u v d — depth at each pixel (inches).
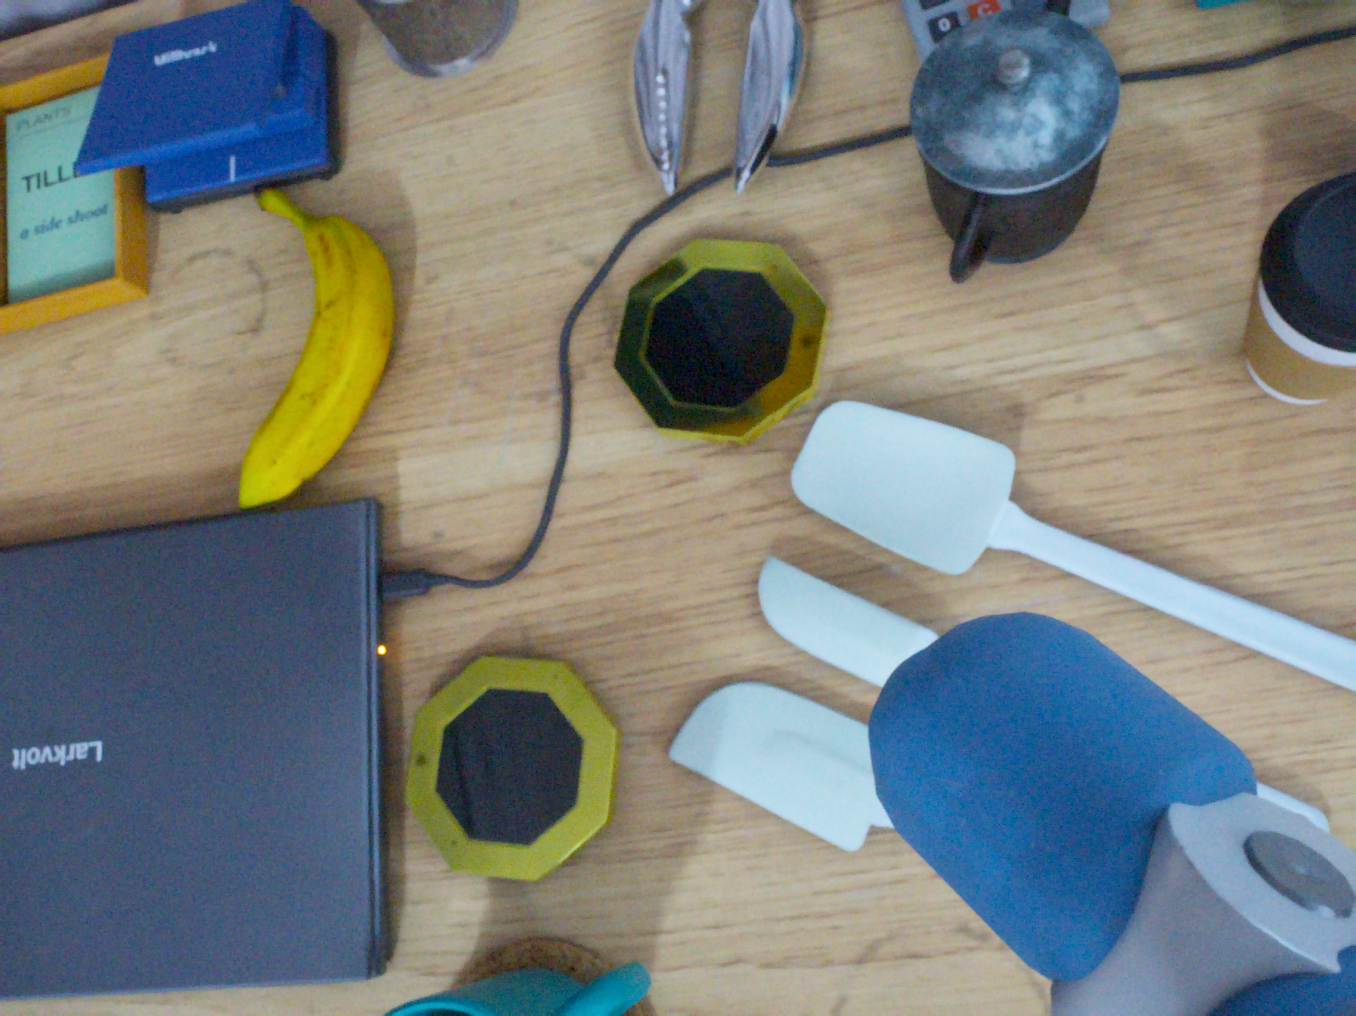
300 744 21.52
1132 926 2.86
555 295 23.33
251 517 22.79
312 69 24.60
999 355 21.04
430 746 21.46
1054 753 3.07
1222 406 19.97
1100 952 2.91
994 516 19.75
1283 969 2.58
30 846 22.33
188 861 21.52
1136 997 2.81
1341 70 20.75
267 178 24.99
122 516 24.52
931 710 3.28
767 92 22.30
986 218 19.42
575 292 23.25
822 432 20.87
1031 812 3.04
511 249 23.79
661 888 20.37
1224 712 18.94
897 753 3.34
